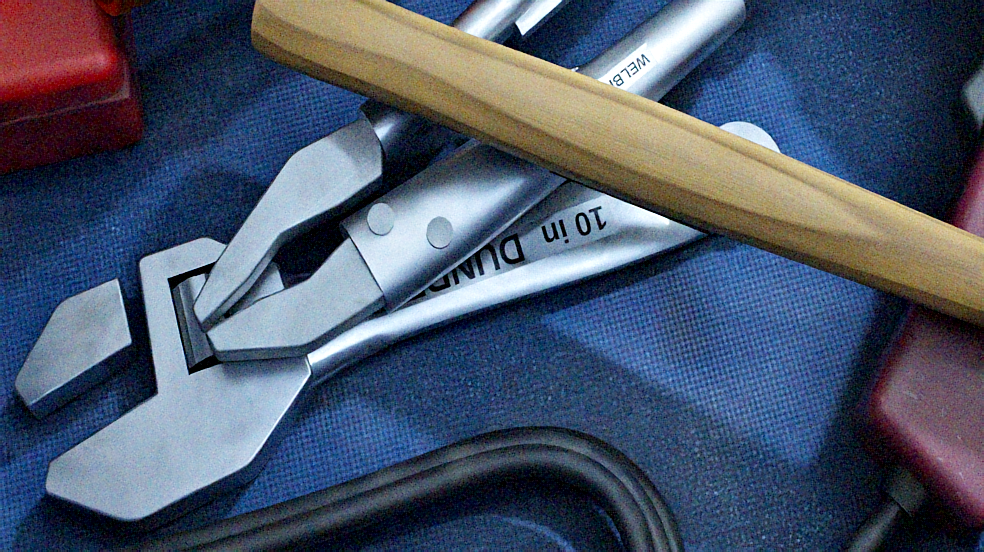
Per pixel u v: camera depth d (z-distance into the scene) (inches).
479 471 16.90
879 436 16.77
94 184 18.82
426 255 17.39
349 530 16.80
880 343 18.37
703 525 17.66
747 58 19.50
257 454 17.22
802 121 19.24
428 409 18.03
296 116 19.14
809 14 19.70
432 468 16.97
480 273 18.08
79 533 17.51
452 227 17.47
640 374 18.20
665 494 17.77
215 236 18.64
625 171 16.23
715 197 16.07
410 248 17.36
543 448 16.98
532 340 18.31
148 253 18.56
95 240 18.60
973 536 16.93
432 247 17.41
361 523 16.78
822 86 19.39
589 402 18.09
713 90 19.35
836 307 18.50
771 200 15.98
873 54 19.54
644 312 18.44
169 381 17.42
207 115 19.13
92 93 17.46
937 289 15.85
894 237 15.85
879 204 16.03
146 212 18.72
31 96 17.22
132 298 18.38
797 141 19.16
